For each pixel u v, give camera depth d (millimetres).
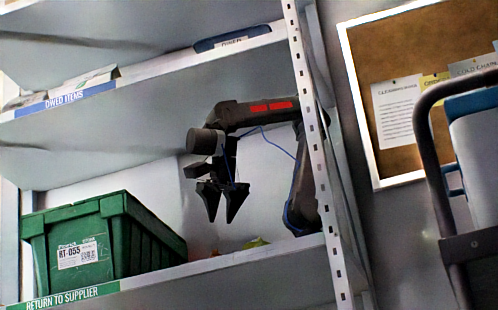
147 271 2018
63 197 2516
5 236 2507
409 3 2428
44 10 2351
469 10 2338
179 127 2304
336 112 2308
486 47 2272
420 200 2159
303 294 2021
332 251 1726
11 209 2543
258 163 2356
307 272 1880
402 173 2191
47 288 1939
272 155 2353
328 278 1938
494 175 1248
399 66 2331
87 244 1950
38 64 2578
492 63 2244
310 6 2490
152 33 2516
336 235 1736
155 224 2093
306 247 1751
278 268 1831
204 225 2325
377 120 2279
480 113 1295
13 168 2388
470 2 2348
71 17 2396
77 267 1938
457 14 2344
